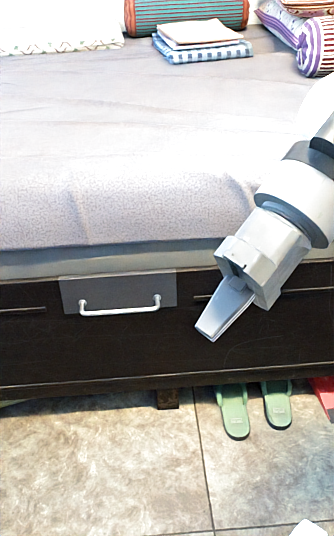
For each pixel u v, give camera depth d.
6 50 1.912
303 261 1.203
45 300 1.211
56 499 1.261
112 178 1.095
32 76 1.697
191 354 1.341
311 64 1.531
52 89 1.578
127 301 1.221
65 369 1.342
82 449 1.372
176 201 1.100
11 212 1.087
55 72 1.707
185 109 1.390
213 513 1.219
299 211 0.485
